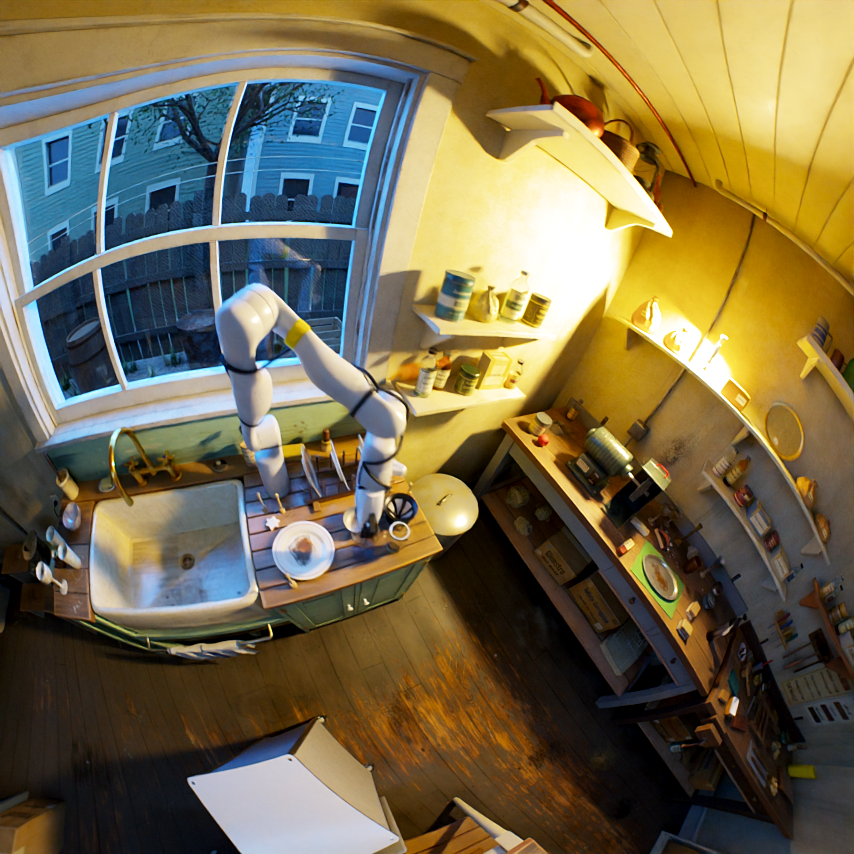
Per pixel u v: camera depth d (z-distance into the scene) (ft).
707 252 2.799
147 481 2.311
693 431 3.759
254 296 1.223
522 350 4.523
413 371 3.715
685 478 3.937
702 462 3.625
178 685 1.999
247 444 2.172
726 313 2.844
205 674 2.507
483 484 6.150
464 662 4.115
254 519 2.575
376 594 3.549
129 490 2.121
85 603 0.844
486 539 6.382
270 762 0.822
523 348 4.499
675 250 3.333
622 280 4.457
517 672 4.046
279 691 2.889
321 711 2.846
